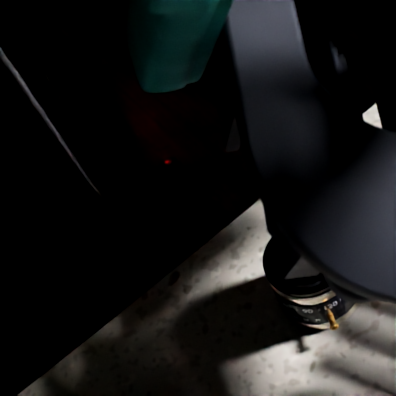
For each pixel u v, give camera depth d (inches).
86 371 8.01
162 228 52.56
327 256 4.59
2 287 58.76
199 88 65.55
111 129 66.32
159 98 66.60
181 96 65.73
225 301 7.95
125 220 20.53
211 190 57.87
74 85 72.29
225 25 4.94
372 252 4.64
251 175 4.65
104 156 18.91
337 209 4.63
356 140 4.74
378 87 6.06
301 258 4.99
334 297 6.93
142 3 4.83
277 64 4.86
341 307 7.10
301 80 4.84
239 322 7.73
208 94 64.66
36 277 53.36
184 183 56.06
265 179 4.59
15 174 65.76
